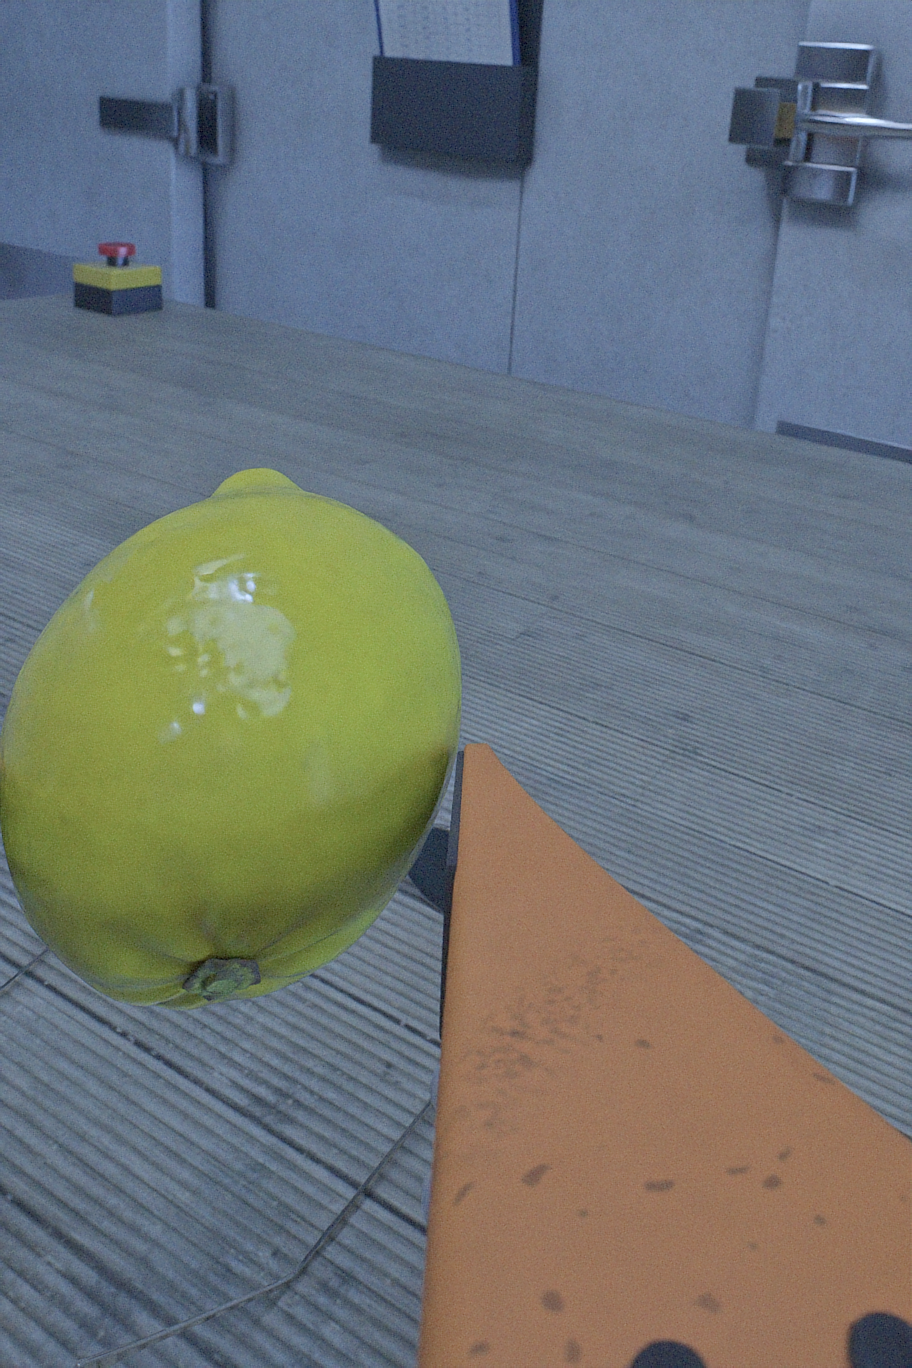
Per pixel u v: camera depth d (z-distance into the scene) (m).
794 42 1.066
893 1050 0.292
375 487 0.680
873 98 0.959
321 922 0.120
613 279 1.222
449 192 1.313
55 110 1.549
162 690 0.118
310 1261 0.223
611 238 1.213
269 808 0.115
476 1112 0.067
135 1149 0.243
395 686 0.133
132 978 0.114
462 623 0.510
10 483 0.625
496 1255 0.055
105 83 1.484
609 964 0.086
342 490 0.669
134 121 1.457
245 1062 0.267
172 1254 0.222
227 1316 0.212
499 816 0.119
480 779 0.132
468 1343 0.050
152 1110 0.252
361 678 0.129
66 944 0.114
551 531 0.637
